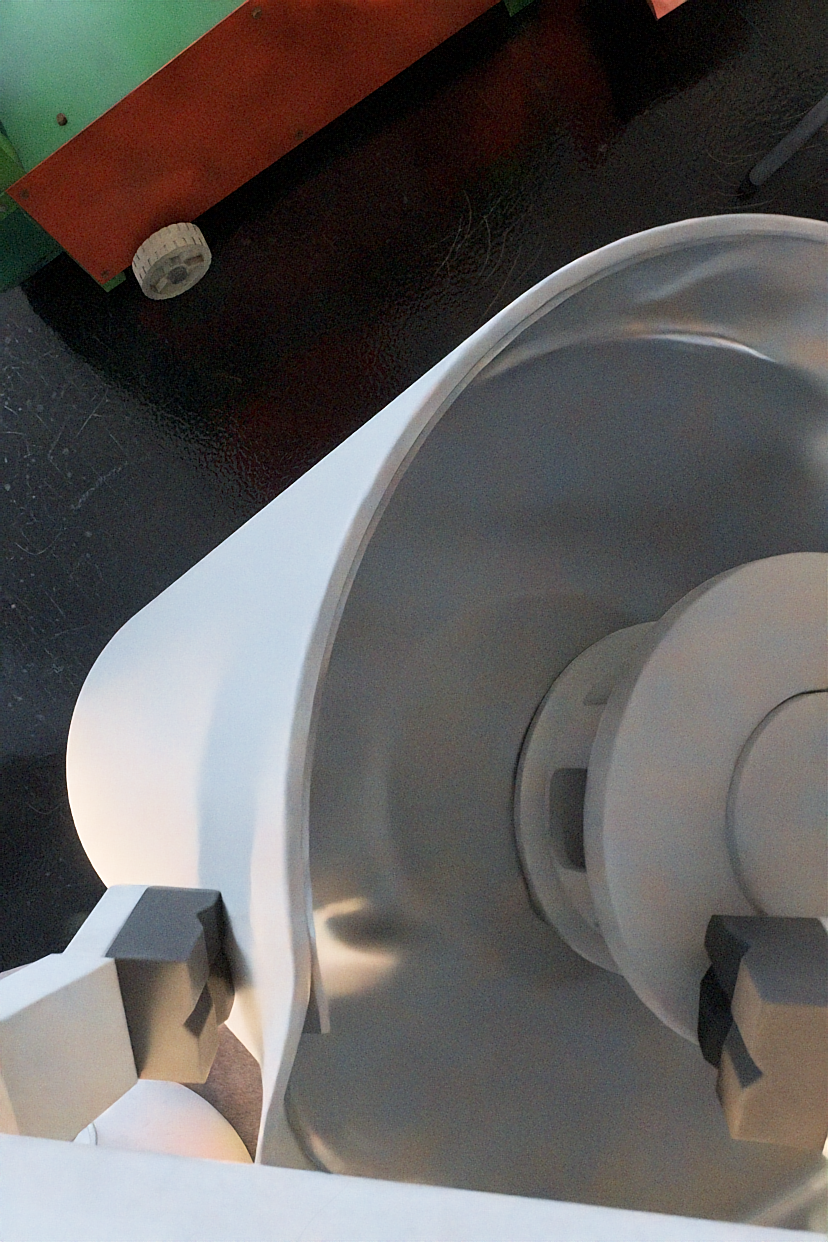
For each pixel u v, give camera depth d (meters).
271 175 1.339
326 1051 0.104
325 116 1.241
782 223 0.093
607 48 1.203
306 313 1.362
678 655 0.092
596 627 0.118
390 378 1.348
